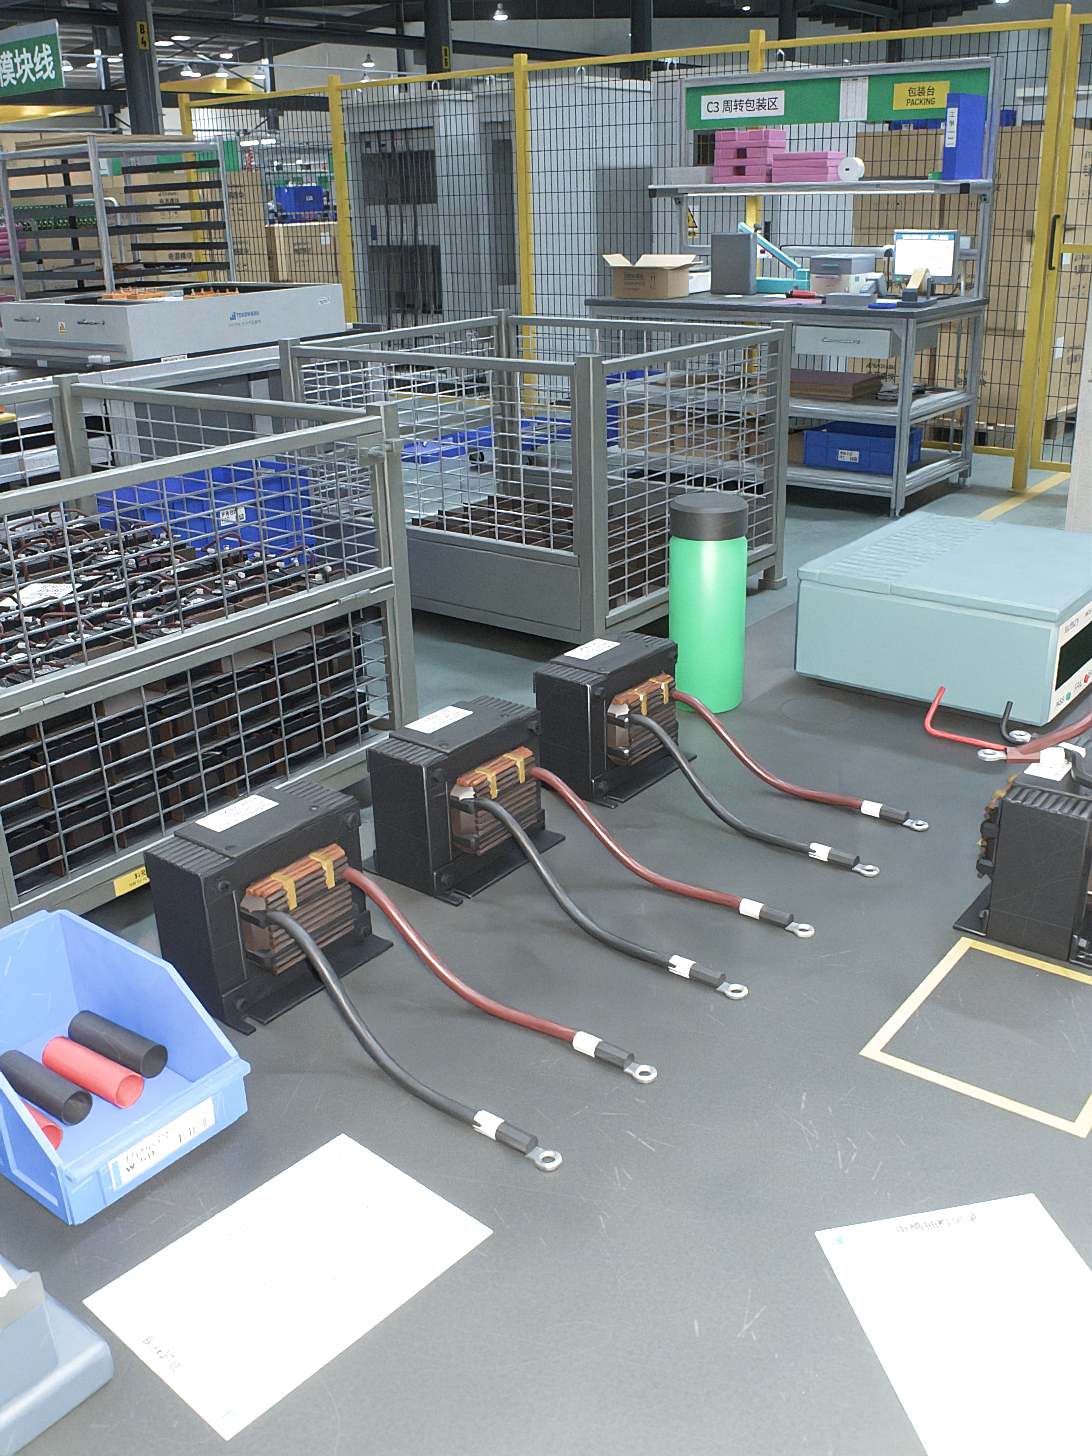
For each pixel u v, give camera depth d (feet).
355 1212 2.007
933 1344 1.739
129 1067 2.283
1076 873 2.523
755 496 13.549
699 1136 2.155
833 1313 1.801
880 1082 2.270
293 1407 1.680
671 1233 1.954
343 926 2.606
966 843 3.081
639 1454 1.603
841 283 17.745
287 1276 1.888
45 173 19.425
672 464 18.831
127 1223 1.997
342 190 24.421
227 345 15.503
